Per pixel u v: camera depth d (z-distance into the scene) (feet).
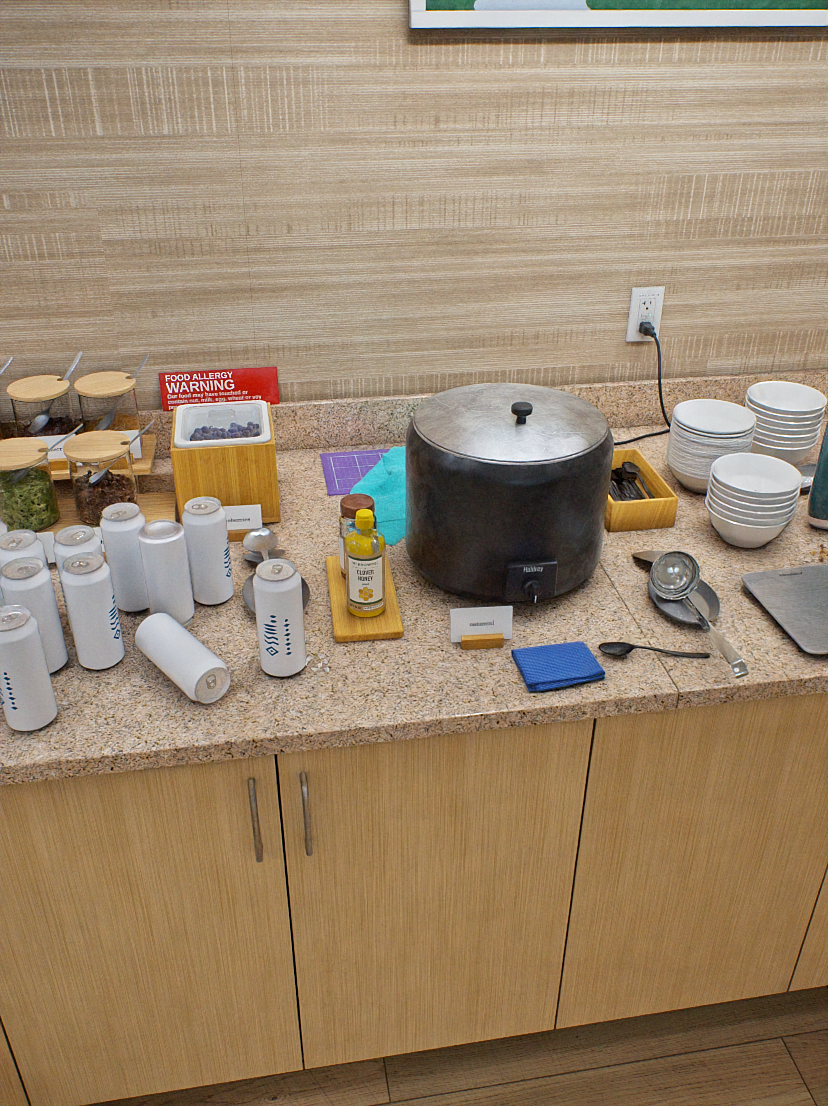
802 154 6.400
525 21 5.650
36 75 5.443
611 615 5.151
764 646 4.934
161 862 4.738
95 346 6.257
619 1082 6.129
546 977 5.731
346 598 5.184
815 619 5.031
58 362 6.269
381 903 5.158
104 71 5.488
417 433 5.069
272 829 4.752
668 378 7.068
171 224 5.960
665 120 6.143
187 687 4.435
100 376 6.155
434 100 5.856
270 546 5.552
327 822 4.790
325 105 5.769
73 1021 5.221
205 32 5.475
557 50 5.830
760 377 7.117
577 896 5.402
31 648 4.172
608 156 6.196
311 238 6.143
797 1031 6.424
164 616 4.748
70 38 5.381
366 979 5.459
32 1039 5.239
